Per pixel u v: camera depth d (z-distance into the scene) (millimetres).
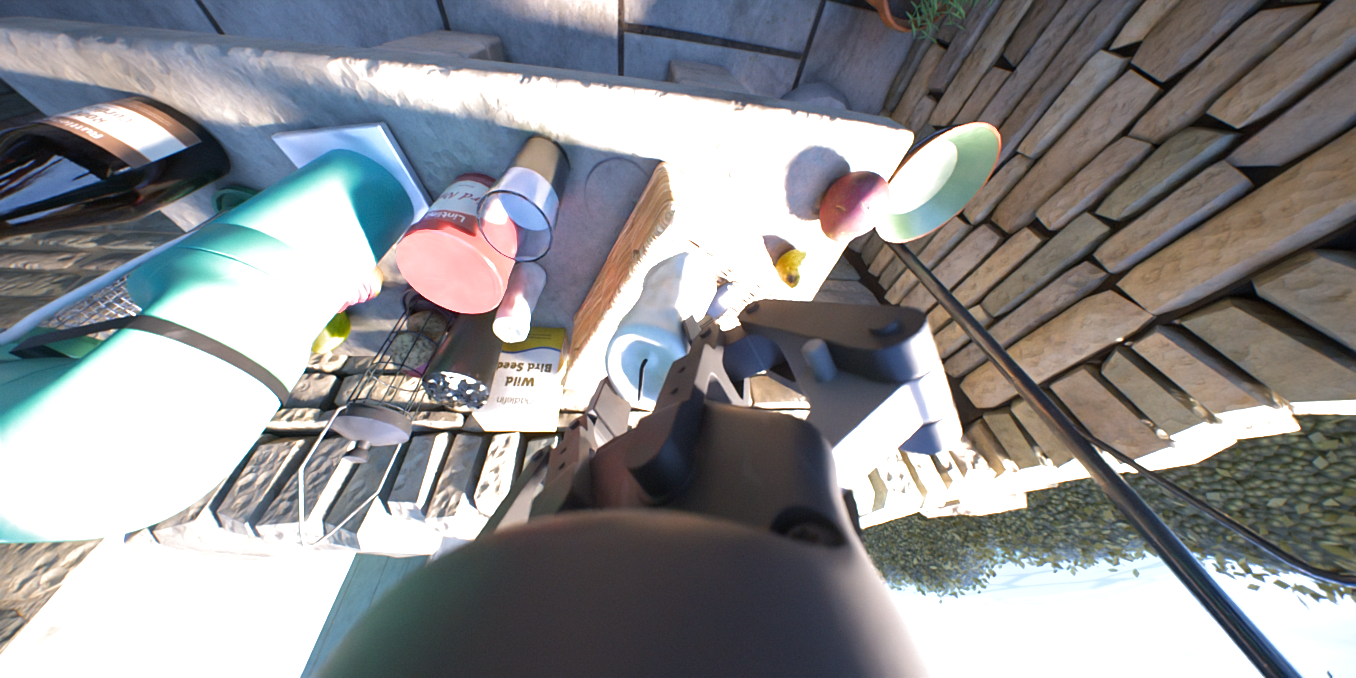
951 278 734
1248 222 358
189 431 159
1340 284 302
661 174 321
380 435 343
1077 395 520
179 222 345
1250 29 354
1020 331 599
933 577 3781
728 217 371
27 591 340
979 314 671
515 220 288
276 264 208
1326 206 312
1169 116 417
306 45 268
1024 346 590
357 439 337
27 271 637
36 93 247
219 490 439
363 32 743
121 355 140
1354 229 307
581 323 460
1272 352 345
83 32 230
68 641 355
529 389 457
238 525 418
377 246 291
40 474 117
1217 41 382
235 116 274
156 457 146
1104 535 2416
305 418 507
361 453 330
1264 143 347
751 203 383
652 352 140
